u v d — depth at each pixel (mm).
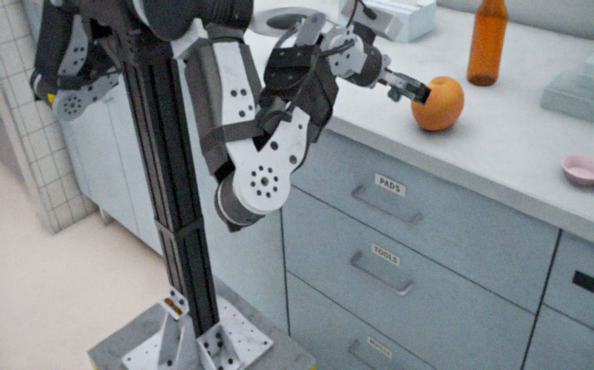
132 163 1708
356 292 1169
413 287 1035
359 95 1017
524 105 962
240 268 1496
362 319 1195
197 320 1022
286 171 567
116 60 924
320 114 645
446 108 855
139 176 1713
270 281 1410
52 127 2014
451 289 967
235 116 562
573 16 1192
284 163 569
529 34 1225
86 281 1955
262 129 568
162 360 1058
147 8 609
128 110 1569
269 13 1403
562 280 802
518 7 1265
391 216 941
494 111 949
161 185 843
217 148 558
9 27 1784
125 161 1740
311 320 1349
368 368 1190
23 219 2258
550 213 747
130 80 771
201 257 969
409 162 884
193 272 954
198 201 902
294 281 1327
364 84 737
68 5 801
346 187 1048
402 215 974
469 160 830
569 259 779
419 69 1099
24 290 1930
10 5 1764
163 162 820
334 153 1031
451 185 870
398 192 955
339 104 991
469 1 1341
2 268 2025
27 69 1874
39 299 1893
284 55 624
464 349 1009
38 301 1886
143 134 815
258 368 1064
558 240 792
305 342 1417
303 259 1258
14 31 1800
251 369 1063
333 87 657
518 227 816
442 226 920
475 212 859
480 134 890
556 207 737
